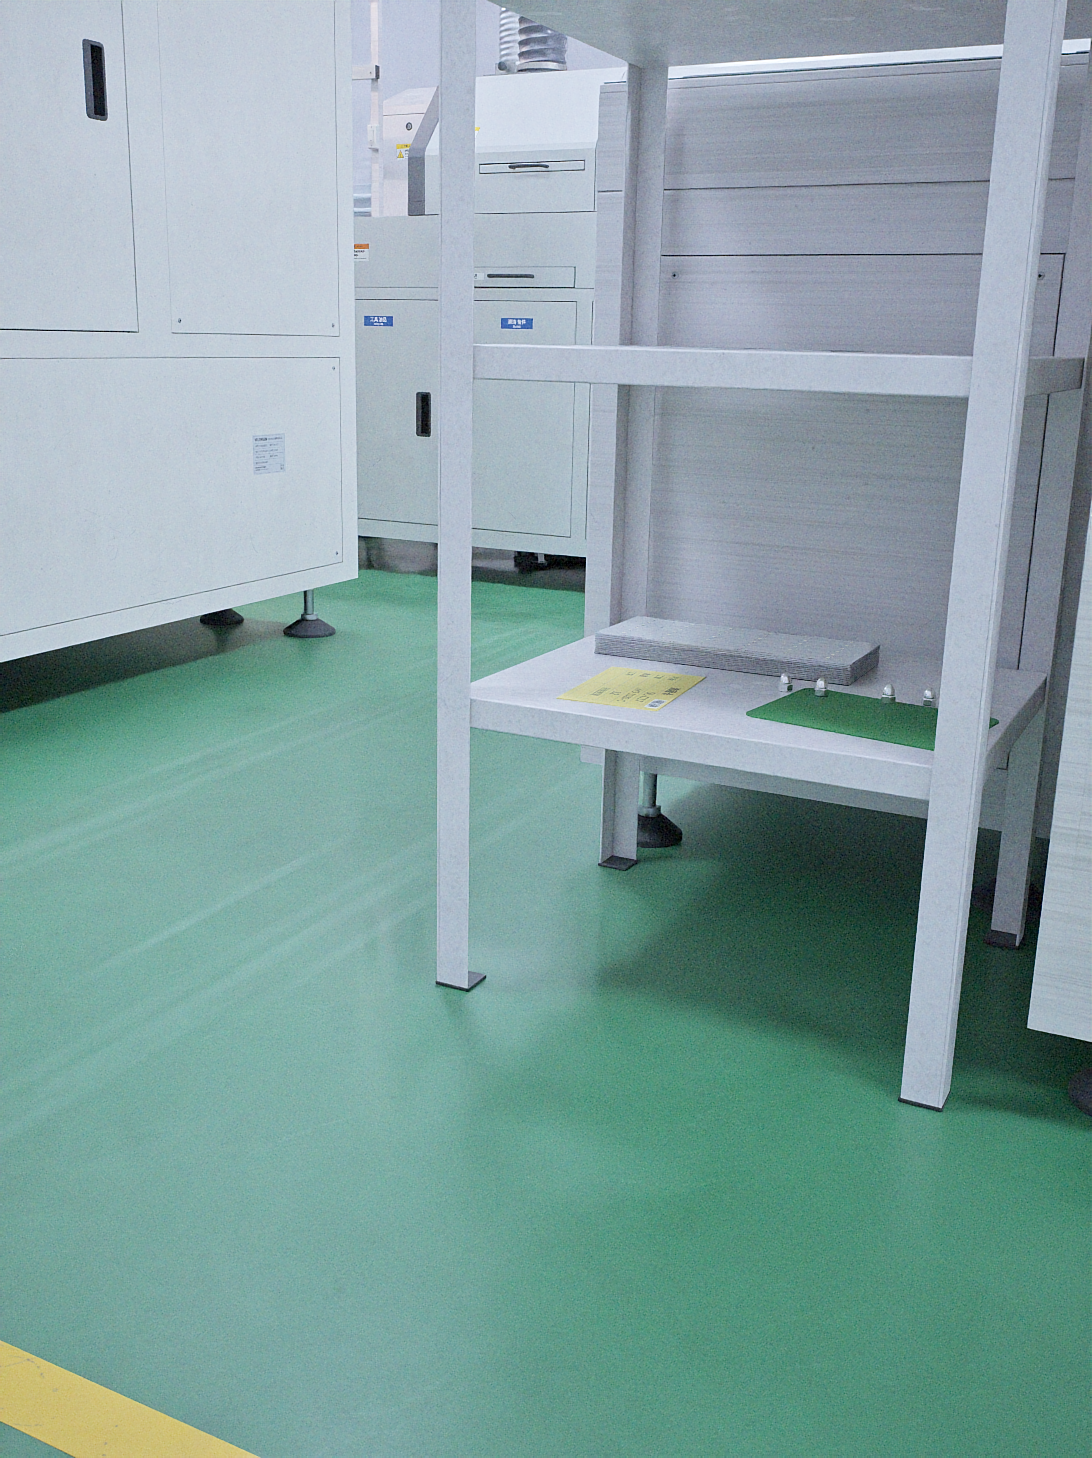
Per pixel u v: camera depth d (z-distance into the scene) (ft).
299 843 5.942
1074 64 4.532
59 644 7.638
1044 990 3.772
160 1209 3.449
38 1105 3.898
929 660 5.046
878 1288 3.220
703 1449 2.741
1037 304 4.738
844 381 3.654
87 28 7.227
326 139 9.070
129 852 5.796
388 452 12.460
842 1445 2.759
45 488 7.403
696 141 5.132
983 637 3.624
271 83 8.530
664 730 4.111
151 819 6.192
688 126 5.133
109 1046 4.227
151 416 8.019
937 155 4.775
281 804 6.427
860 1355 3.005
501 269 11.577
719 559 5.450
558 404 11.618
